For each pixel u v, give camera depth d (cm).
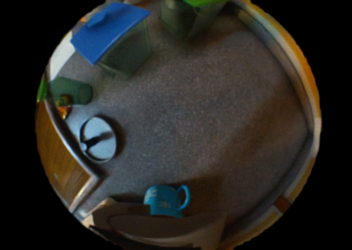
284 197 29.2
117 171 32.7
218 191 35.3
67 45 26.8
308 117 33.5
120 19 13.0
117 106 31.1
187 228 6.3
